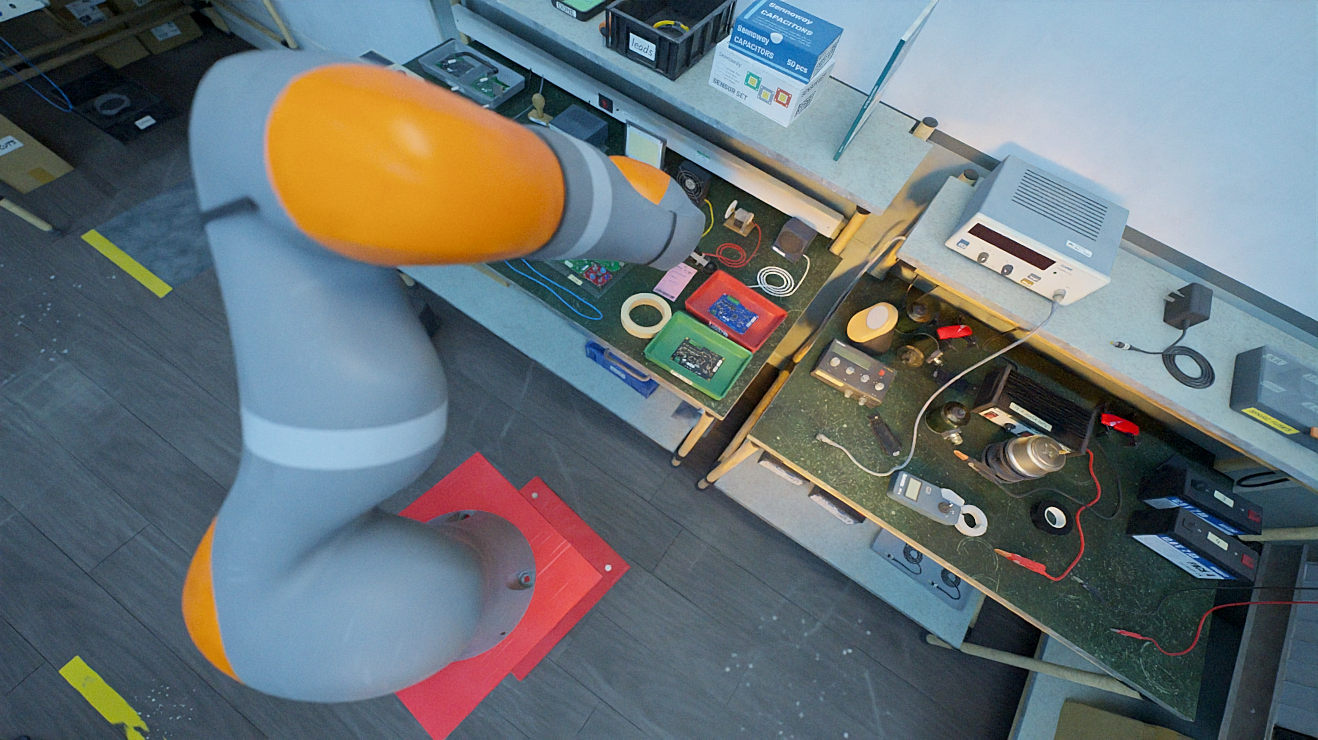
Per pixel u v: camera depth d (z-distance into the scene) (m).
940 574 1.428
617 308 1.064
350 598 0.391
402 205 0.262
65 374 1.584
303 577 0.390
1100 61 0.700
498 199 0.296
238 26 2.248
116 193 1.891
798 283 1.148
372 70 0.267
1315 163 0.659
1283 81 0.619
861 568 1.414
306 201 0.261
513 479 1.602
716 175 1.268
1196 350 0.778
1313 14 0.567
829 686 1.450
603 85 1.198
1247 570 0.871
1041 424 0.981
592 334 1.035
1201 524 0.899
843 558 1.420
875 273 1.182
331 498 0.347
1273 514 1.136
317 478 0.335
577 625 1.444
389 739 1.285
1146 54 0.669
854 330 1.049
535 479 1.595
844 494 0.943
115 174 1.927
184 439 1.541
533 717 1.339
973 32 0.756
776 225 1.218
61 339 1.631
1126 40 0.669
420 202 0.265
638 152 1.200
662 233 0.570
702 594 1.518
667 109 1.217
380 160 0.251
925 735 1.424
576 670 1.396
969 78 0.806
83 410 1.544
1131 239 0.856
